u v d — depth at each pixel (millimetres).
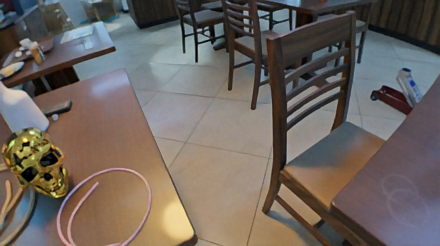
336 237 998
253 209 1160
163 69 2592
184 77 2384
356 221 336
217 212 1166
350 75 821
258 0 1697
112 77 829
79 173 470
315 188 710
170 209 388
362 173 403
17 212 398
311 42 670
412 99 1504
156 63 2749
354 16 720
